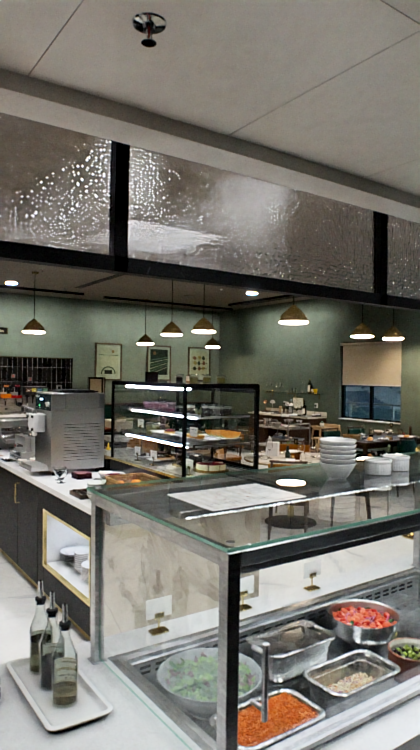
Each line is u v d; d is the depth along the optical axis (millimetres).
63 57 1273
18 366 11255
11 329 11178
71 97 1422
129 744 1198
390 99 1449
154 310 13014
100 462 4588
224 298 11602
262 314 12729
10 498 4838
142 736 1227
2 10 1098
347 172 1989
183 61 1288
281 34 1176
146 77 1362
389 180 2060
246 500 1432
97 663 1542
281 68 1312
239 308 13306
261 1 1069
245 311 13234
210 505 1372
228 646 1047
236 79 1366
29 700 1317
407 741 1218
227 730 1047
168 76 1356
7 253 1498
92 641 1555
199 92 1434
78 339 11976
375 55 1246
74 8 1094
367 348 10340
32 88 1364
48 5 1084
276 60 1278
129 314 12654
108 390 12374
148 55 1264
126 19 1130
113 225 1682
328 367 11066
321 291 2165
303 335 11648
